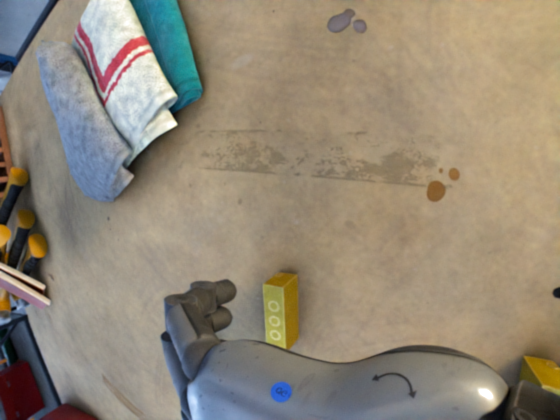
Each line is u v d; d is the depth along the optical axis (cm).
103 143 24.8
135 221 32.0
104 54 23.5
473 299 17.8
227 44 23.6
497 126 15.8
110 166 25.6
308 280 23.4
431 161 18.2
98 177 27.1
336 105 20.5
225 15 23.3
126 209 32.5
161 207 29.6
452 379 5.9
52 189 42.1
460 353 6.8
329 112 20.8
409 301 20.0
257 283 25.7
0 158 52.4
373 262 20.9
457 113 16.9
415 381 6.2
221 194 26.0
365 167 20.3
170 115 25.5
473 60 15.8
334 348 23.2
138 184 30.9
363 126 19.9
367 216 20.7
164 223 29.8
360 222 21.0
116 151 25.0
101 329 41.3
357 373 7.2
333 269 22.4
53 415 57.7
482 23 15.0
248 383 8.1
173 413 36.6
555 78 13.7
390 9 17.6
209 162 26.1
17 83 46.6
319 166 21.7
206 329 11.3
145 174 30.1
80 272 41.1
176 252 29.6
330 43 19.9
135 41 23.1
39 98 41.8
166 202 29.2
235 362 8.7
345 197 21.2
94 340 43.8
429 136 18.0
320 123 21.2
